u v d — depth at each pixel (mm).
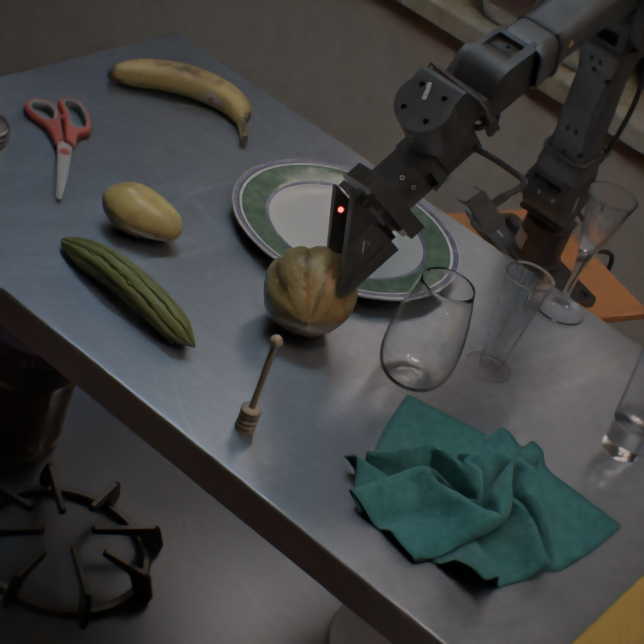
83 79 2045
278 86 2944
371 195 1681
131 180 1891
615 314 2092
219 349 1684
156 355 1645
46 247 1736
